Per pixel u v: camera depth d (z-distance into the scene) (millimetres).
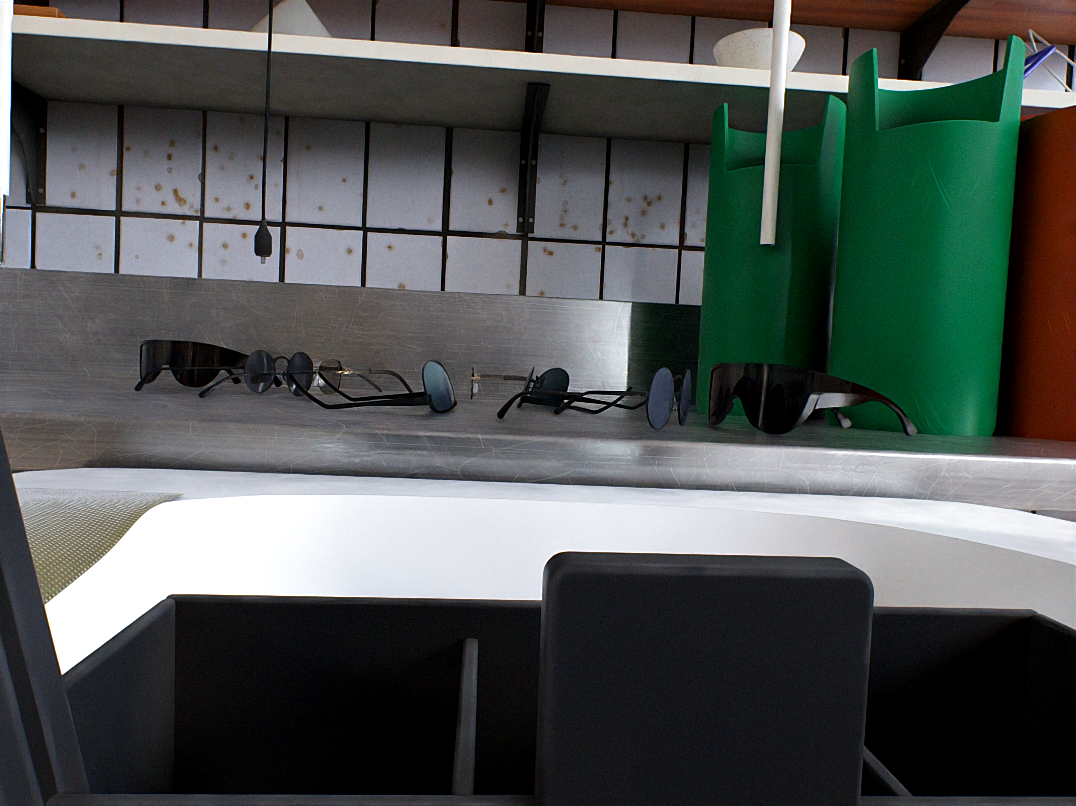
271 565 394
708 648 152
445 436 498
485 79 968
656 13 1183
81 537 310
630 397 1195
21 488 374
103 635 336
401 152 1172
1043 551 349
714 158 937
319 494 407
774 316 880
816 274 884
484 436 500
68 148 1143
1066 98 971
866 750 188
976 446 592
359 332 1166
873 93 747
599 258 1198
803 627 153
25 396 637
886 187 734
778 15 847
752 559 158
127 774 215
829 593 153
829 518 411
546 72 936
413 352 1172
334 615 251
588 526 421
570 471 504
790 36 972
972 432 721
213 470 491
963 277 708
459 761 176
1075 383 712
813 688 154
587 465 505
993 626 264
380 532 411
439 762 256
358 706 253
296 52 914
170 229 1157
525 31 1173
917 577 383
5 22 802
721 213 917
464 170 1178
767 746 154
